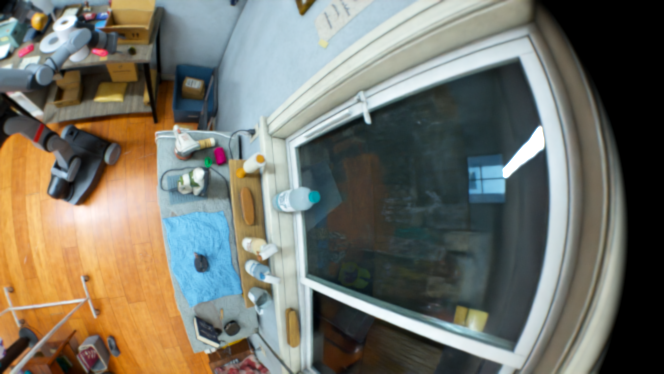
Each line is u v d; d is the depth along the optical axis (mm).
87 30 238
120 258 1292
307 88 423
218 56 1183
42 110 611
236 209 761
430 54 180
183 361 1606
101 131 1078
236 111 999
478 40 97
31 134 366
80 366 866
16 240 677
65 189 820
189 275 855
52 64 214
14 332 569
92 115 890
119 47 491
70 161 775
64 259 986
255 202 804
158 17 544
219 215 921
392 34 185
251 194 791
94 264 1155
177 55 1043
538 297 103
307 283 726
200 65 1251
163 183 762
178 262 822
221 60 1244
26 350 622
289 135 672
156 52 882
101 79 851
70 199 906
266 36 561
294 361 826
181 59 1106
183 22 724
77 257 1061
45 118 639
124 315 1301
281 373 953
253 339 1379
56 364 600
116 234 1266
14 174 613
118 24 431
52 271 910
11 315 579
